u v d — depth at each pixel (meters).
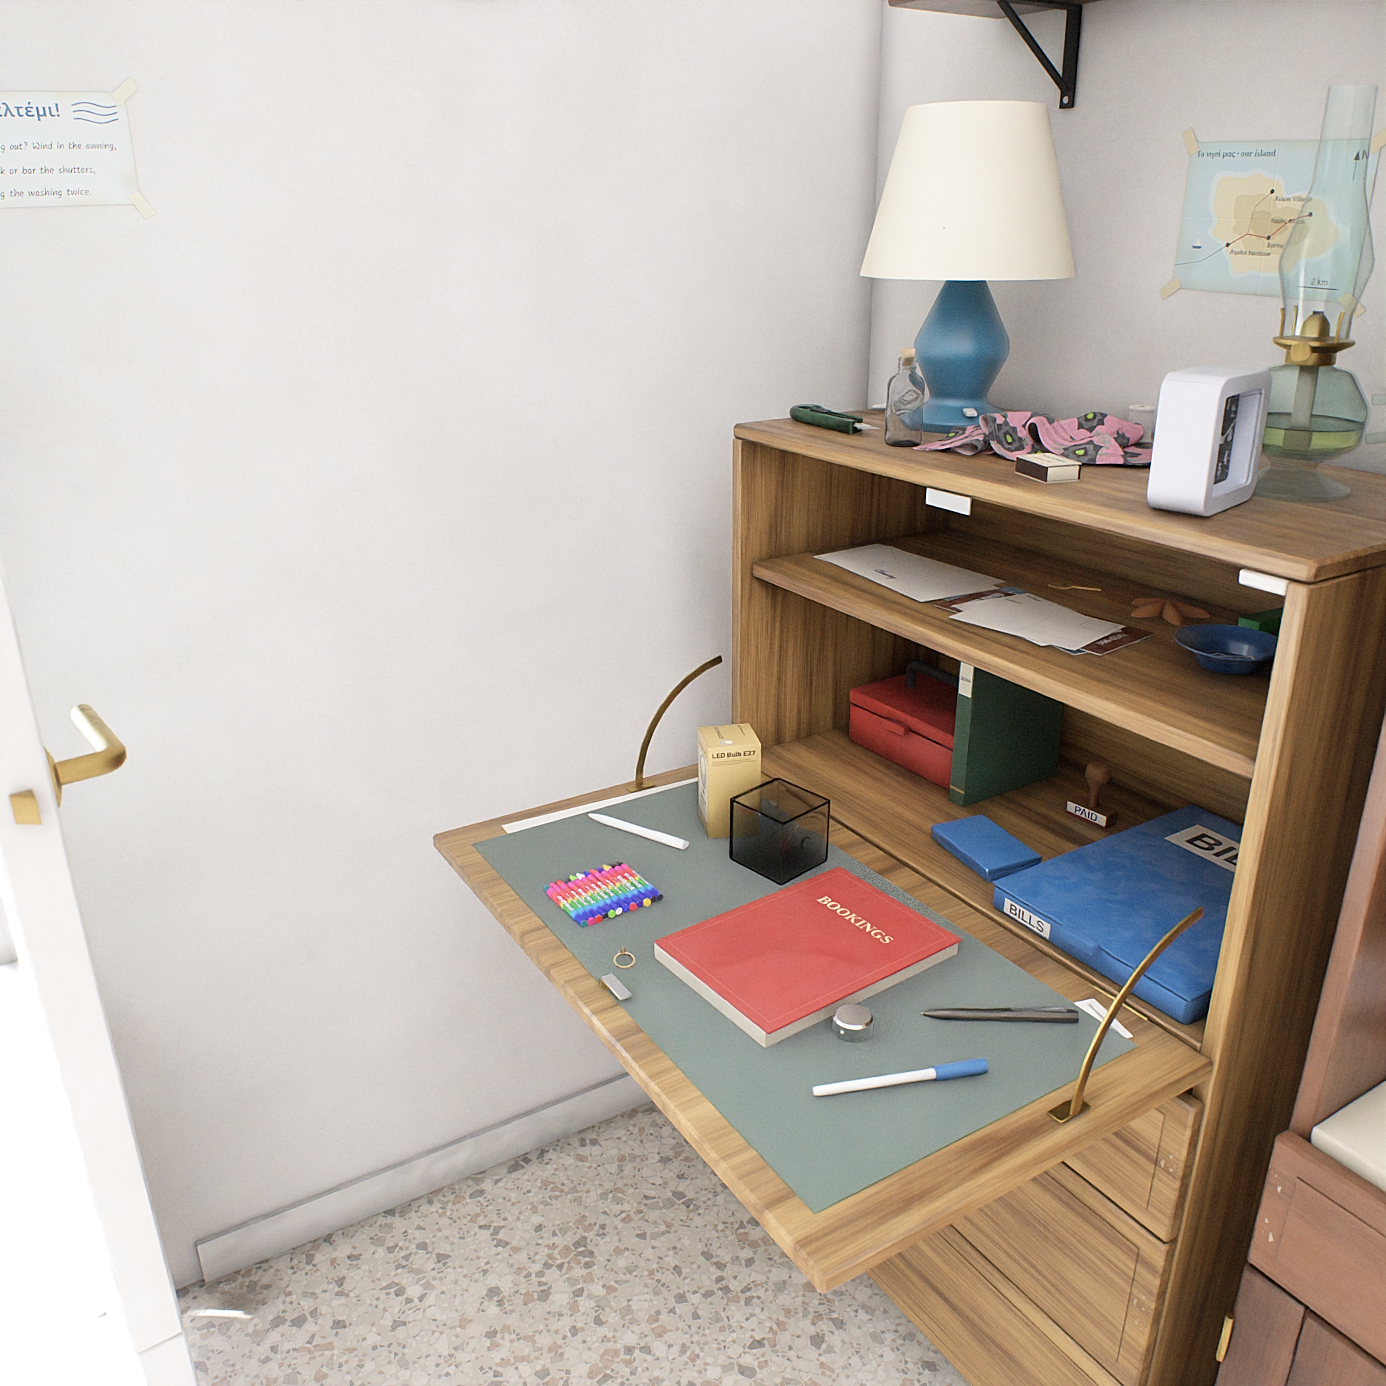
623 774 1.757
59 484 1.248
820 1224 0.841
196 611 1.364
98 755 0.801
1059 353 1.454
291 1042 1.604
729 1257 1.679
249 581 1.385
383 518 1.446
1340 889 1.019
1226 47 1.188
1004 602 1.312
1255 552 0.875
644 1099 1.977
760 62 1.516
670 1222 1.740
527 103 1.379
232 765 1.443
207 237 1.248
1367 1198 0.842
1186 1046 1.016
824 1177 0.882
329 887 1.563
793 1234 0.833
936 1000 1.082
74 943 0.792
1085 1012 1.062
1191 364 1.301
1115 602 1.319
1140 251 1.326
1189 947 1.096
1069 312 1.428
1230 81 1.193
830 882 1.242
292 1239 1.693
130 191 1.196
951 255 1.233
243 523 1.361
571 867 1.315
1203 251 1.258
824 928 1.162
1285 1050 1.063
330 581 1.436
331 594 1.442
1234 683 1.087
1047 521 1.496
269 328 1.310
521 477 1.524
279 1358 1.527
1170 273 1.300
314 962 1.585
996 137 1.211
